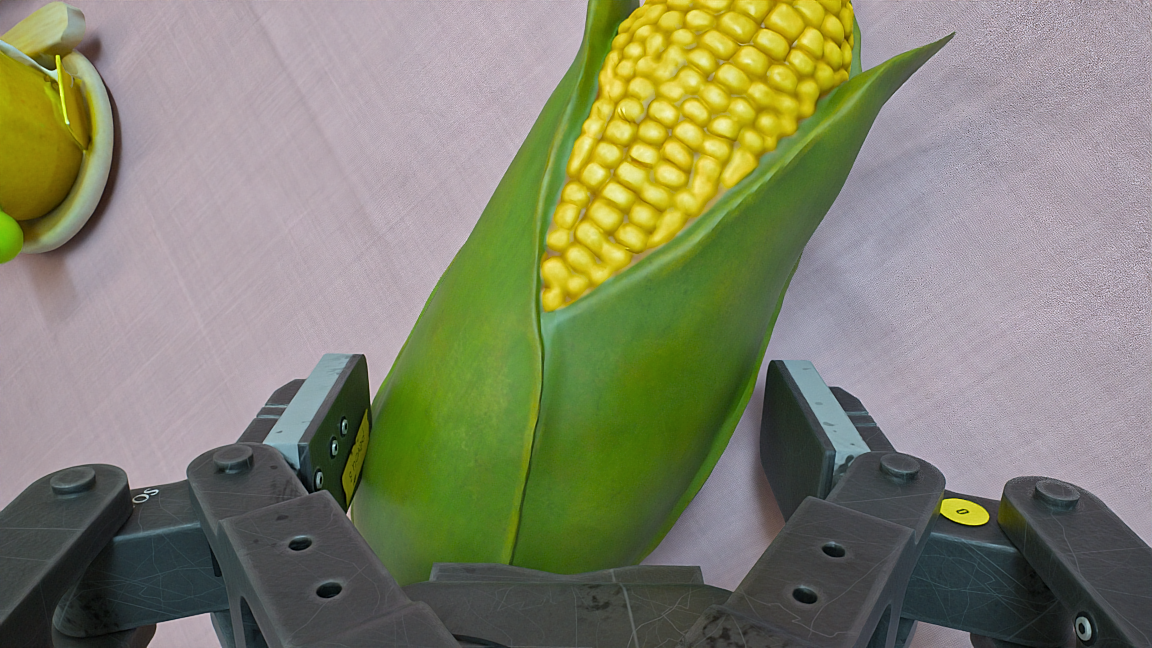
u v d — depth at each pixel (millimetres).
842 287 170
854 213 170
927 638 162
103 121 252
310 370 227
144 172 257
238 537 91
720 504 179
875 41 169
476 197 207
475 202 207
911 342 165
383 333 218
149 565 110
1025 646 113
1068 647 113
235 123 242
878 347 167
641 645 85
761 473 176
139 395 255
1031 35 158
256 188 237
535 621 88
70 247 270
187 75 250
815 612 81
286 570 86
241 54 241
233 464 112
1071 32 155
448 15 212
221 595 115
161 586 112
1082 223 153
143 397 254
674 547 183
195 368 245
